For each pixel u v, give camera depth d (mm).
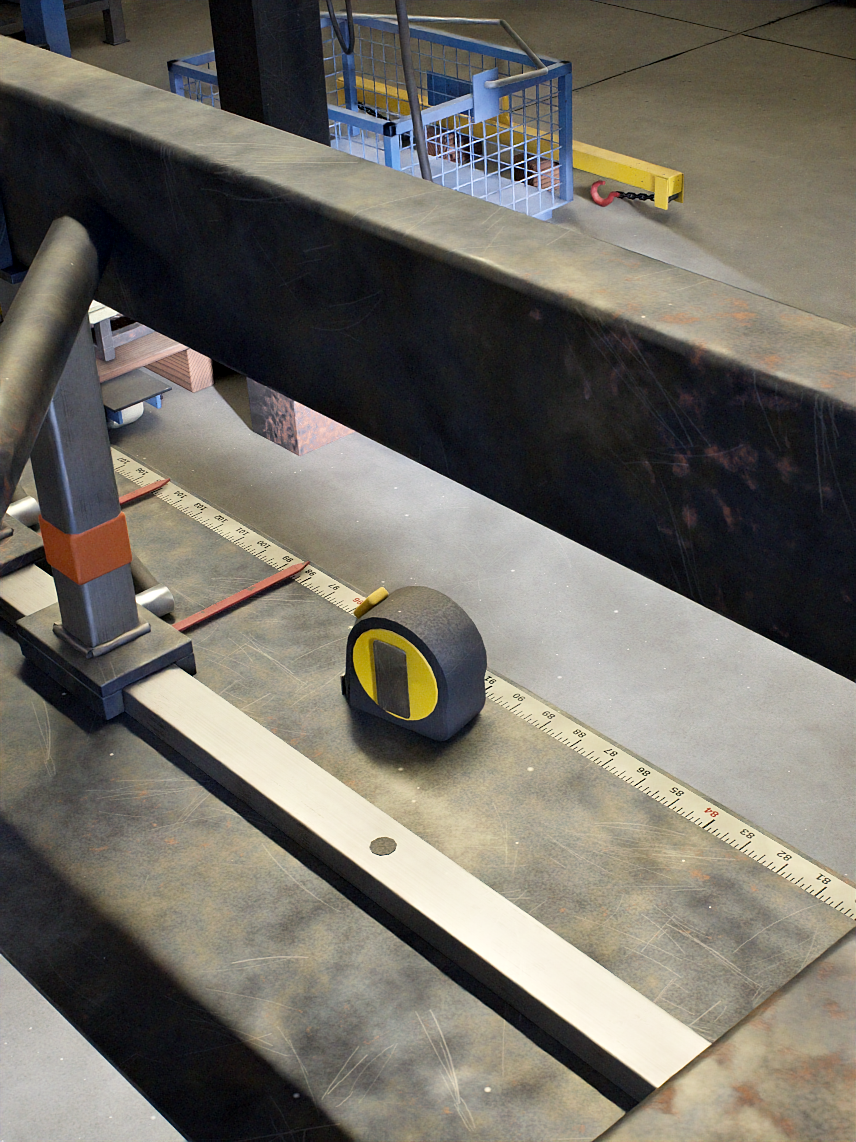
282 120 3067
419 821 984
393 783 1013
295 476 3325
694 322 598
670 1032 820
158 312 842
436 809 992
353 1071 835
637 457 625
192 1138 806
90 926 926
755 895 921
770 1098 377
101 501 1046
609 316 609
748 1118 373
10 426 670
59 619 1121
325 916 924
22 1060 2136
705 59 5410
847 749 2558
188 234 794
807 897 918
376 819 958
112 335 3560
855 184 4456
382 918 921
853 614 575
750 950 888
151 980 891
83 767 1040
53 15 4001
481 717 1062
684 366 589
